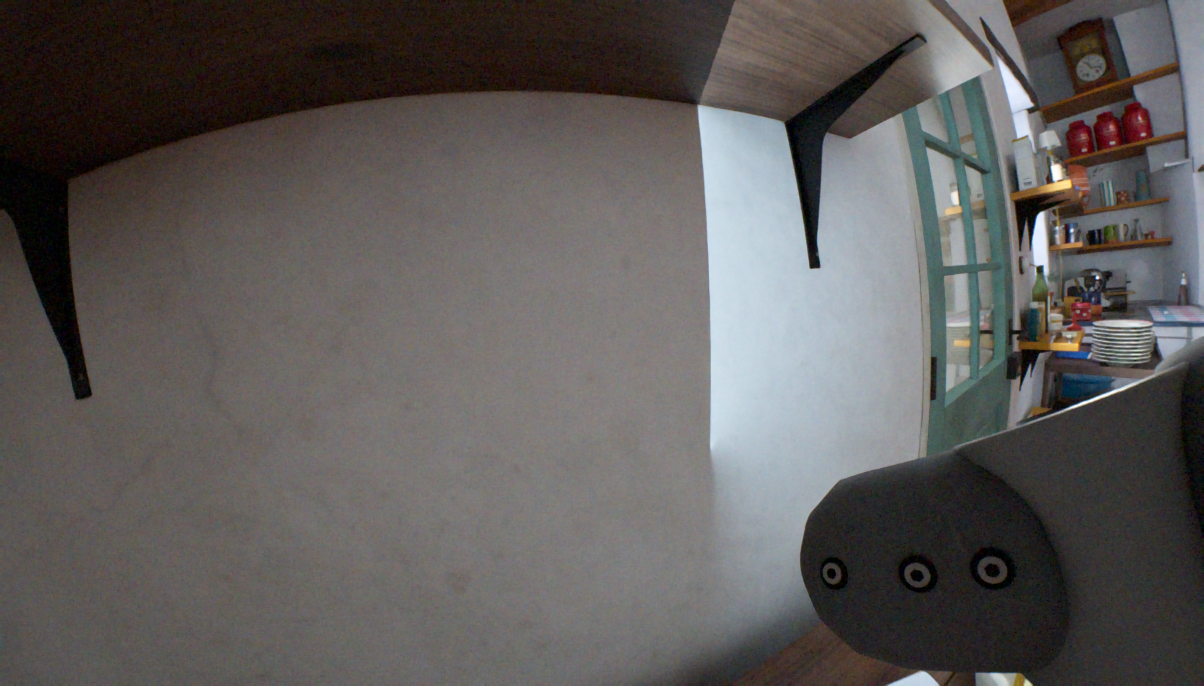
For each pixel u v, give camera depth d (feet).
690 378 1.168
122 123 0.405
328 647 0.808
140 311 0.571
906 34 0.666
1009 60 2.915
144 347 0.583
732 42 0.766
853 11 0.615
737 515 1.312
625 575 1.153
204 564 0.665
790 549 1.467
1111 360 2.445
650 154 1.046
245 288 0.687
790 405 1.359
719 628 1.362
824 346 1.409
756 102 1.083
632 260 1.057
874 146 1.488
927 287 1.785
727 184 1.160
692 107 1.086
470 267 0.895
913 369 1.749
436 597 0.927
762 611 1.456
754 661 1.498
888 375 1.638
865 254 1.484
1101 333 2.495
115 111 0.368
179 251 0.604
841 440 1.520
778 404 1.332
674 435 1.166
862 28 0.673
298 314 0.747
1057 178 2.068
